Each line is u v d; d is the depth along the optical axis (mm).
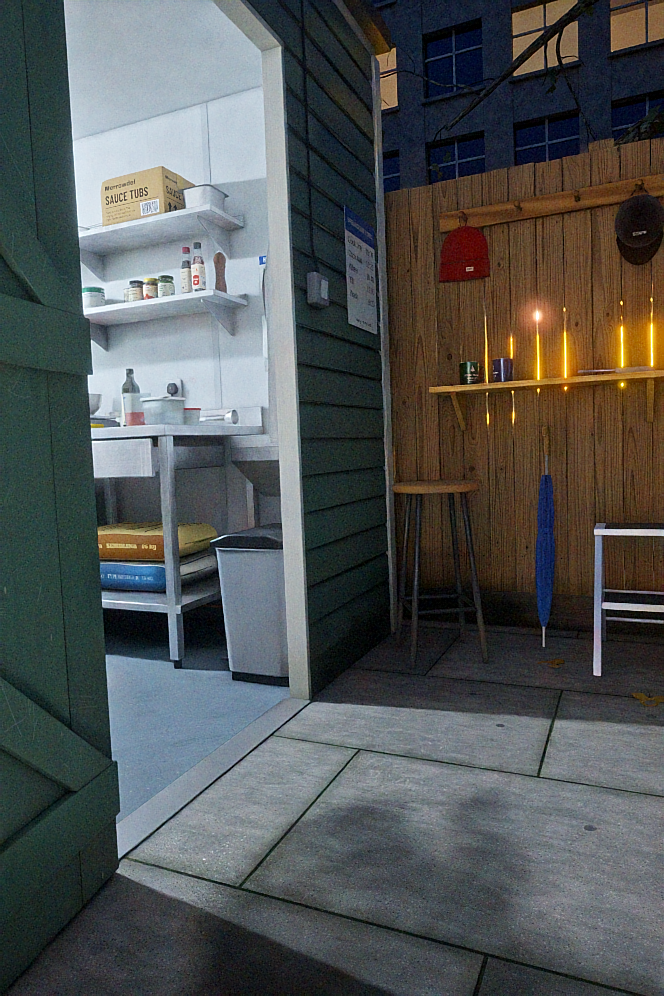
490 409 2857
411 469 3017
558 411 2747
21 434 1061
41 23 1125
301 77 2129
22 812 1044
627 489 2665
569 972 1009
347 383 2450
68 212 1184
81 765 1159
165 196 2853
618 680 2207
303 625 2116
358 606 2530
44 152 1126
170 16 2417
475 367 2734
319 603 2217
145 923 1151
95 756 1198
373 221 2709
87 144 3305
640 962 1023
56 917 1117
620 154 2585
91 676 1220
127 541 2722
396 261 2970
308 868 1284
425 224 2907
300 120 2119
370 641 2636
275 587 2222
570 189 2663
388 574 2837
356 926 1124
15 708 1010
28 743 1035
